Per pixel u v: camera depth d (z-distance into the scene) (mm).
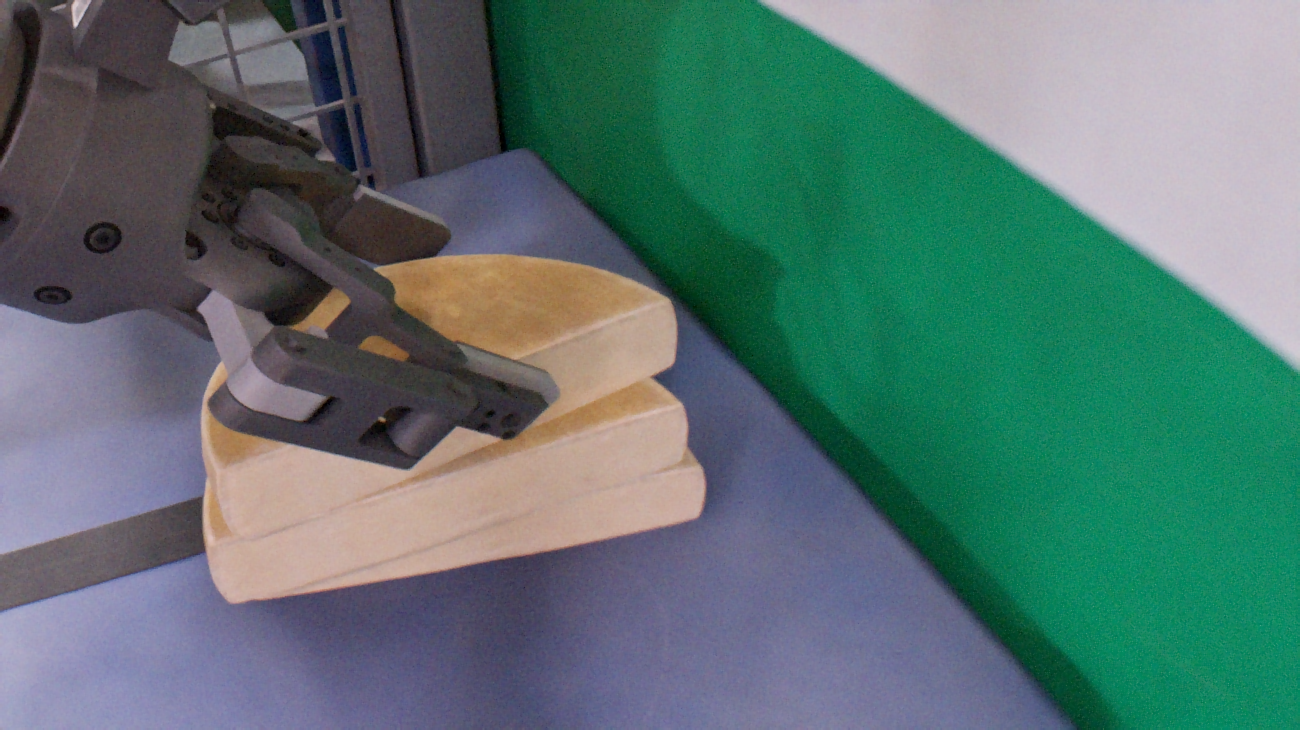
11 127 250
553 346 320
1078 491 275
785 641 307
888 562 319
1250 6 191
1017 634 314
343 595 355
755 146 391
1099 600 274
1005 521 309
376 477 315
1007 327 289
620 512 345
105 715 334
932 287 317
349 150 798
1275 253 199
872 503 339
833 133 343
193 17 250
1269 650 215
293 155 337
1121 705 271
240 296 268
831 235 361
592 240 472
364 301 286
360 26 572
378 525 322
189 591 368
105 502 407
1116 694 273
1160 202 227
